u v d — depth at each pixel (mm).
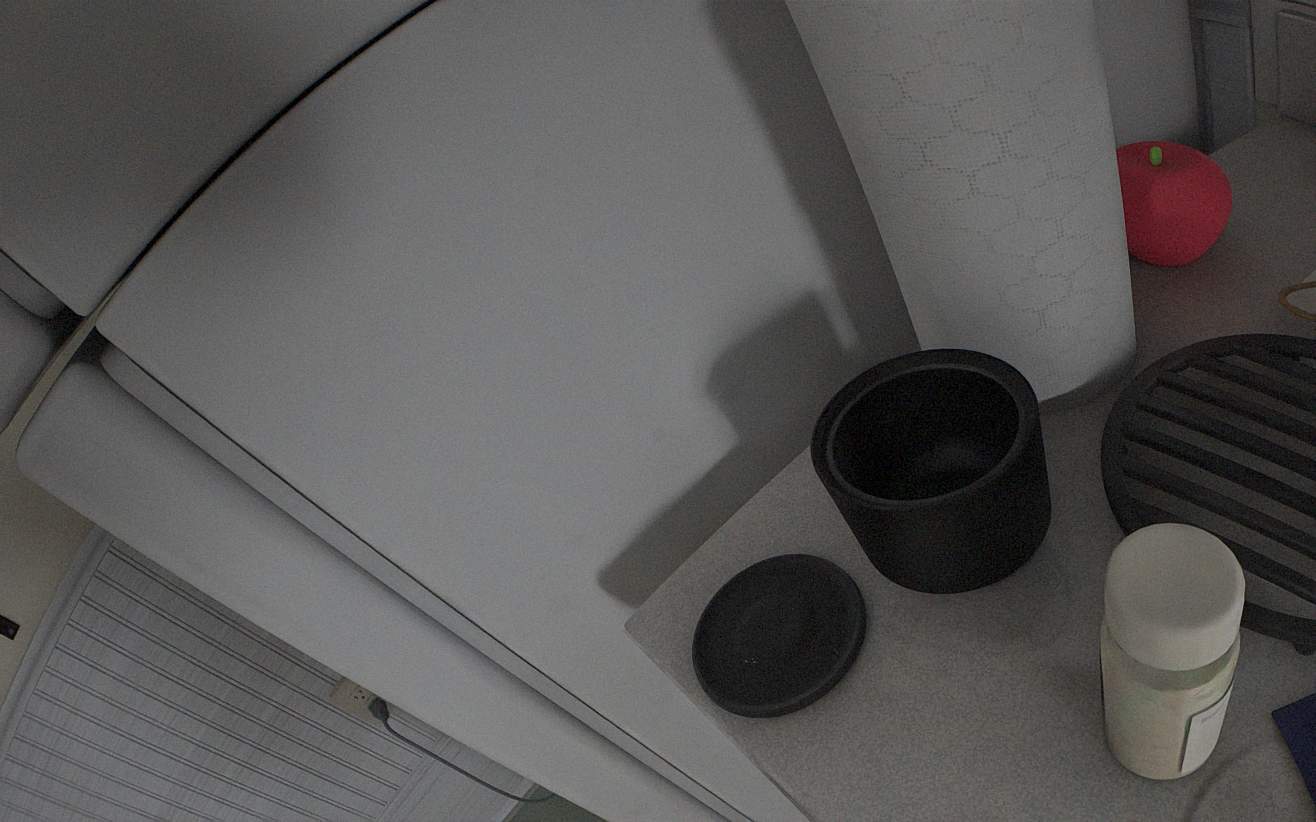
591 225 268
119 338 153
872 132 219
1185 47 360
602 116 229
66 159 84
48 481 161
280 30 111
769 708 330
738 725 343
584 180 249
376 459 277
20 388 129
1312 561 292
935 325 317
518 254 256
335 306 216
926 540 288
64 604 628
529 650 415
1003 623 322
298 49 123
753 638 344
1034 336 303
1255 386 307
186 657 843
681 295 326
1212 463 299
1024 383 275
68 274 118
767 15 227
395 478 290
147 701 822
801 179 313
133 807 884
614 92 222
